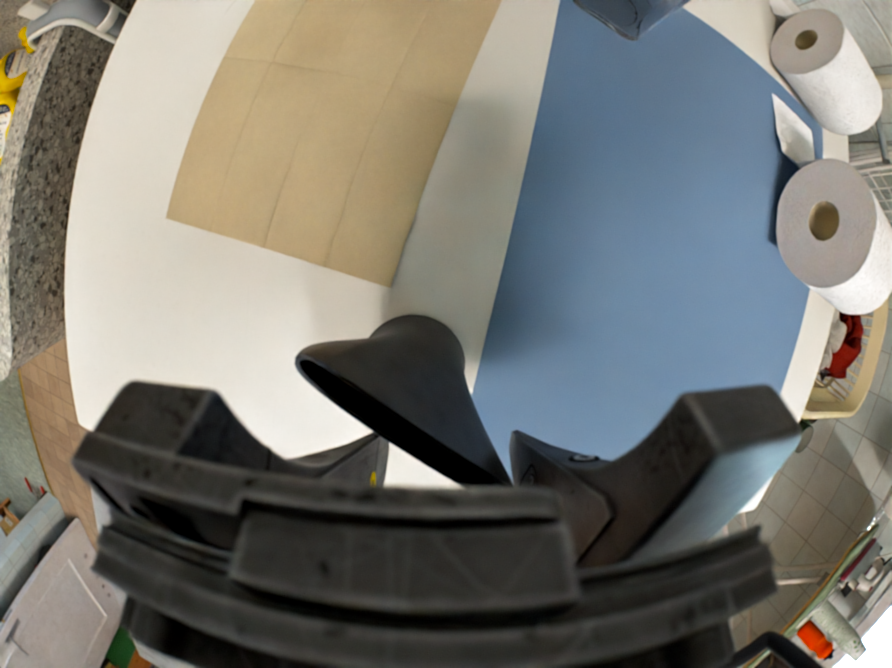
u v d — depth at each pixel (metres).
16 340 0.141
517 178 0.167
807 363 0.224
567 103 0.159
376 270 0.169
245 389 0.176
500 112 0.158
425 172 0.161
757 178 0.179
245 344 0.171
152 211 0.147
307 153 0.153
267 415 0.181
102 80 0.118
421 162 0.160
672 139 0.168
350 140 0.154
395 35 0.142
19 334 0.145
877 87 0.086
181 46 0.125
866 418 0.694
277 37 0.134
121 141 0.133
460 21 0.143
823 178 0.135
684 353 0.197
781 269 0.196
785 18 0.132
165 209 0.149
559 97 0.158
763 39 0.153
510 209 0.170
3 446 0.923
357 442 0.114
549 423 0.189
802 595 0.669
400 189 0.162
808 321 0.213
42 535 0.813
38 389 0.914
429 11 0.140
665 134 0.167
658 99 0.162
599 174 0.169
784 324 0.207
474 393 0.189
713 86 0.161
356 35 0.140
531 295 0.180
